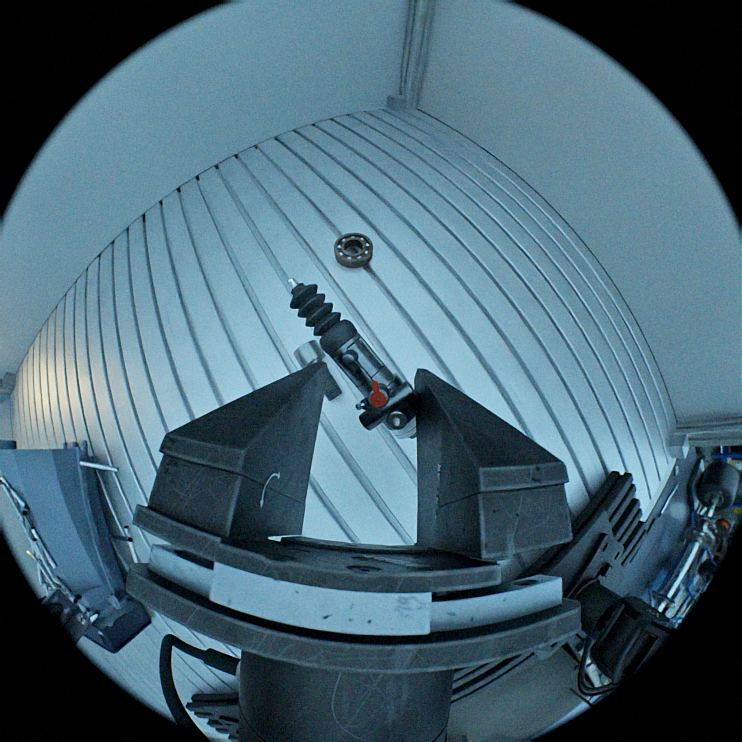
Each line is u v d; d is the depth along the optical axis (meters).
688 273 0.165
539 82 0.171
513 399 0.271
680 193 0.114
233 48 0.144
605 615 0.112
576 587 0.169
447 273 0.301
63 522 0.132
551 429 0.264
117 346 0.270
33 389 0.243
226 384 0.265
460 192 0.337
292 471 0.080
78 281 0.295
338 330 0.119
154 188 0.300
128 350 0.269
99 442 0.239
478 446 0.054
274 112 0.313
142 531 0.223
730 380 0.134
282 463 0.070
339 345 0.121
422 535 0.083
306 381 0.097
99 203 0.229
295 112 0.336
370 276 0.297
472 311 0.291
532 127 0.256
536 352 0.284
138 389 0.259
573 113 0.175
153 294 0.293
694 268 0.151
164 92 0.150
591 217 0.288
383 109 0.407
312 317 0.119
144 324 0.277
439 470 0.072
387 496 0.247
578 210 0.303
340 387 0.268
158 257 0.301
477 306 0.293
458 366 0.276
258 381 0.267
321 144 0.360
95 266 0.302
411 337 0.281
